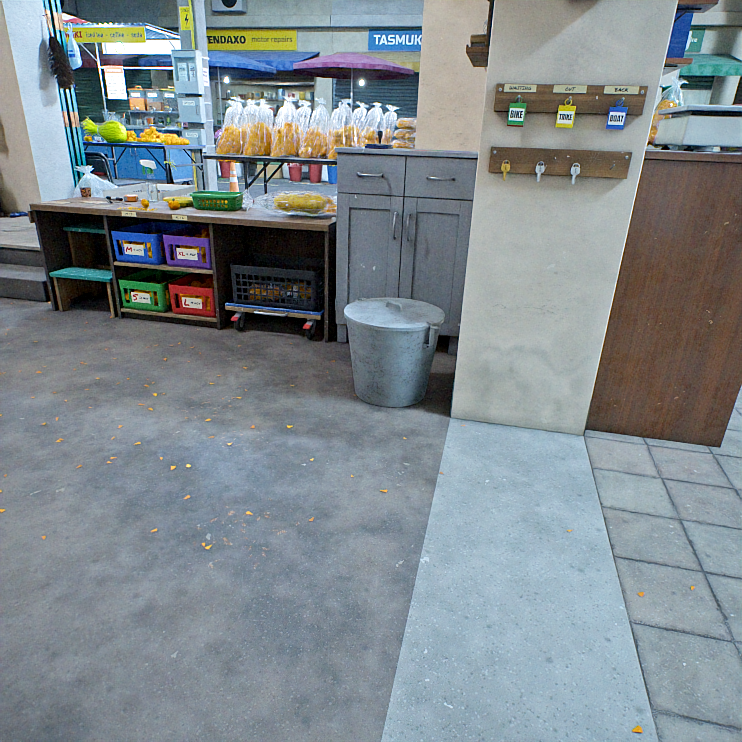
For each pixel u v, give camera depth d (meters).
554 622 1.138
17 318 2.783
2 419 1.836
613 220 1.587
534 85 1.489
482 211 1.660
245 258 2.767
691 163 1.531
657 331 1.724
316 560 1.280
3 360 2.289
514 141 1.567
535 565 1.288
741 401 2.159
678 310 1.686
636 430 1.863
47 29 4.196
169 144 5.419
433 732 0.919
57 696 0.955
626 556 1.327
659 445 1.822
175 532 1.352
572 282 1.679
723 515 1.487
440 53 3.266
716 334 1.687
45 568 1.229
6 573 1.211
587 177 1.560
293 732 0.912
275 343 2.578
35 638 1.061
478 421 1.934
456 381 1.893
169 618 1.115
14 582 1.188
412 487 1.558
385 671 1.021
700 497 1.560
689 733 0.932
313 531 1.372
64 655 1.029
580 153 1.527
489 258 1.709
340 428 1.856
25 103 4.028
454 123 3.393
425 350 1.936
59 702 0.946
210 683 0.987
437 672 1.023
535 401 1.854
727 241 1.584
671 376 1.767
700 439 1.824
